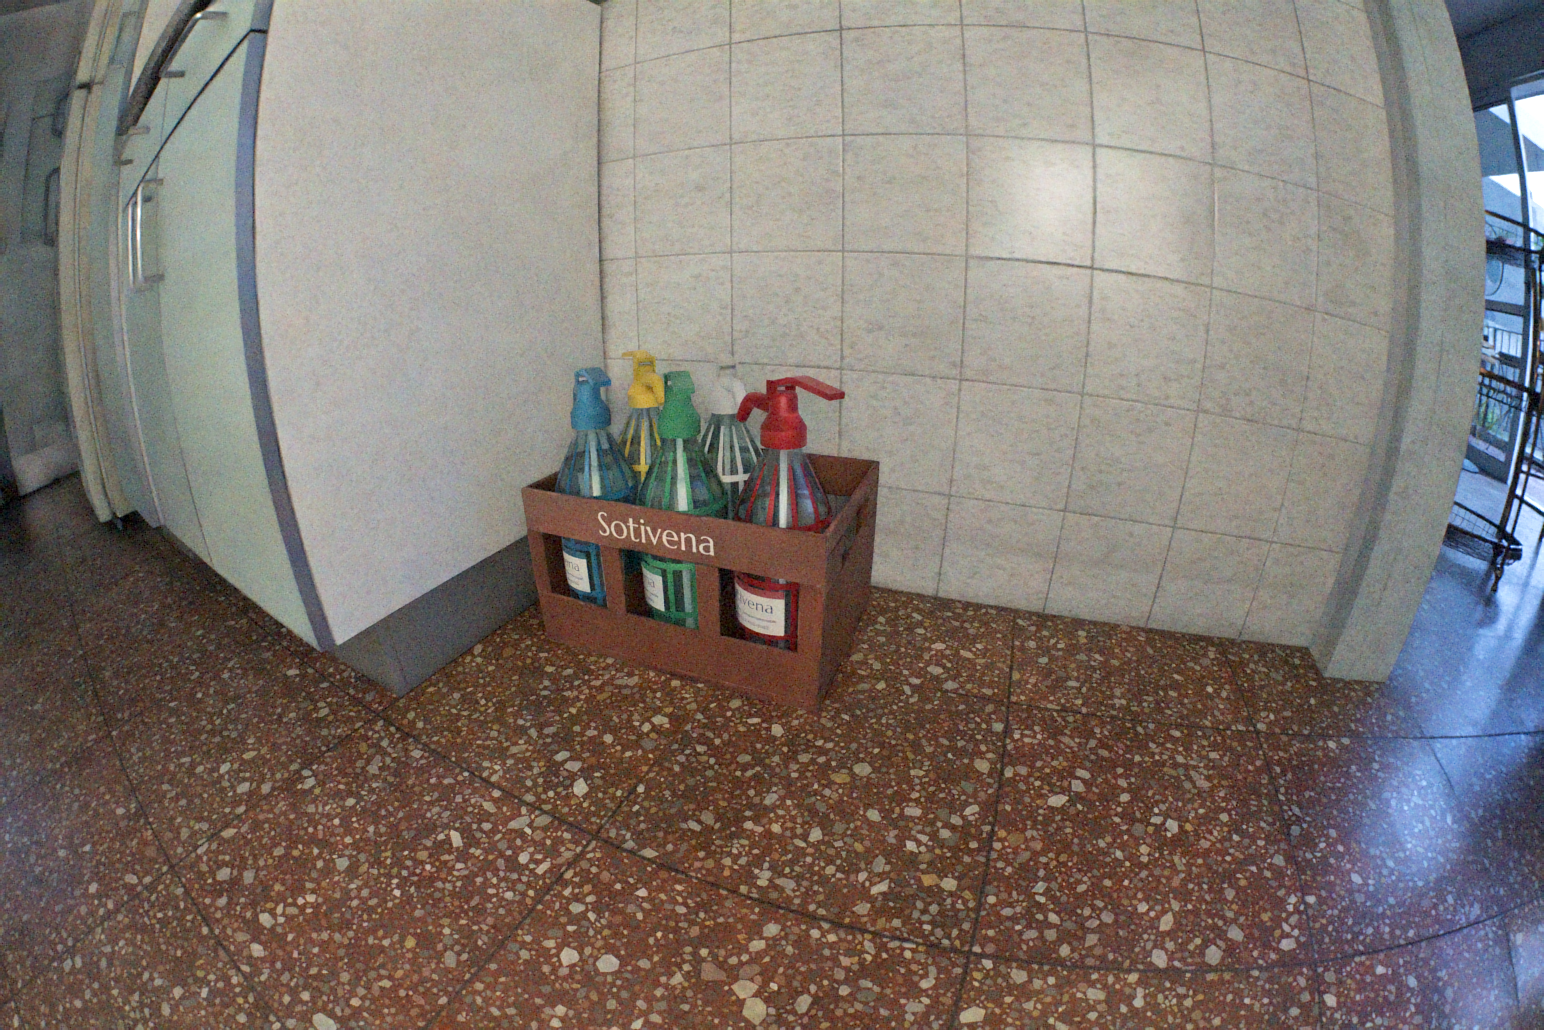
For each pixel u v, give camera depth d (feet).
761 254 2.403
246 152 1.034
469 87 1.687
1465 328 1.041
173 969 0.614
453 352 1.957
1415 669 1.557
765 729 1.844
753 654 1.924
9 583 1.995
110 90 1.574
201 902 0.857
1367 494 1.597
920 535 2.553
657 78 2.271
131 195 1.599
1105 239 1.854
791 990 0.996
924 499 2.493
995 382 2.215
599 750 1.732
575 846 1.370
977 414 2.286
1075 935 1.033
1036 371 2.135
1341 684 1.642
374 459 1.709
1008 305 2.094
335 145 1.294
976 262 2.085
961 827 1.420
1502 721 0.989
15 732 0.965
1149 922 1.007
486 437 2.182
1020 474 2.293
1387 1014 0.389
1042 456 2.233
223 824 1.141
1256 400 1.785
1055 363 2.094
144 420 2.126
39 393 4.049
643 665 2.139
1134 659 2.061
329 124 1.247
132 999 0.441
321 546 1.546
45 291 3.771
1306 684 1.705
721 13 2.053
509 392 2.261
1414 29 0.665
